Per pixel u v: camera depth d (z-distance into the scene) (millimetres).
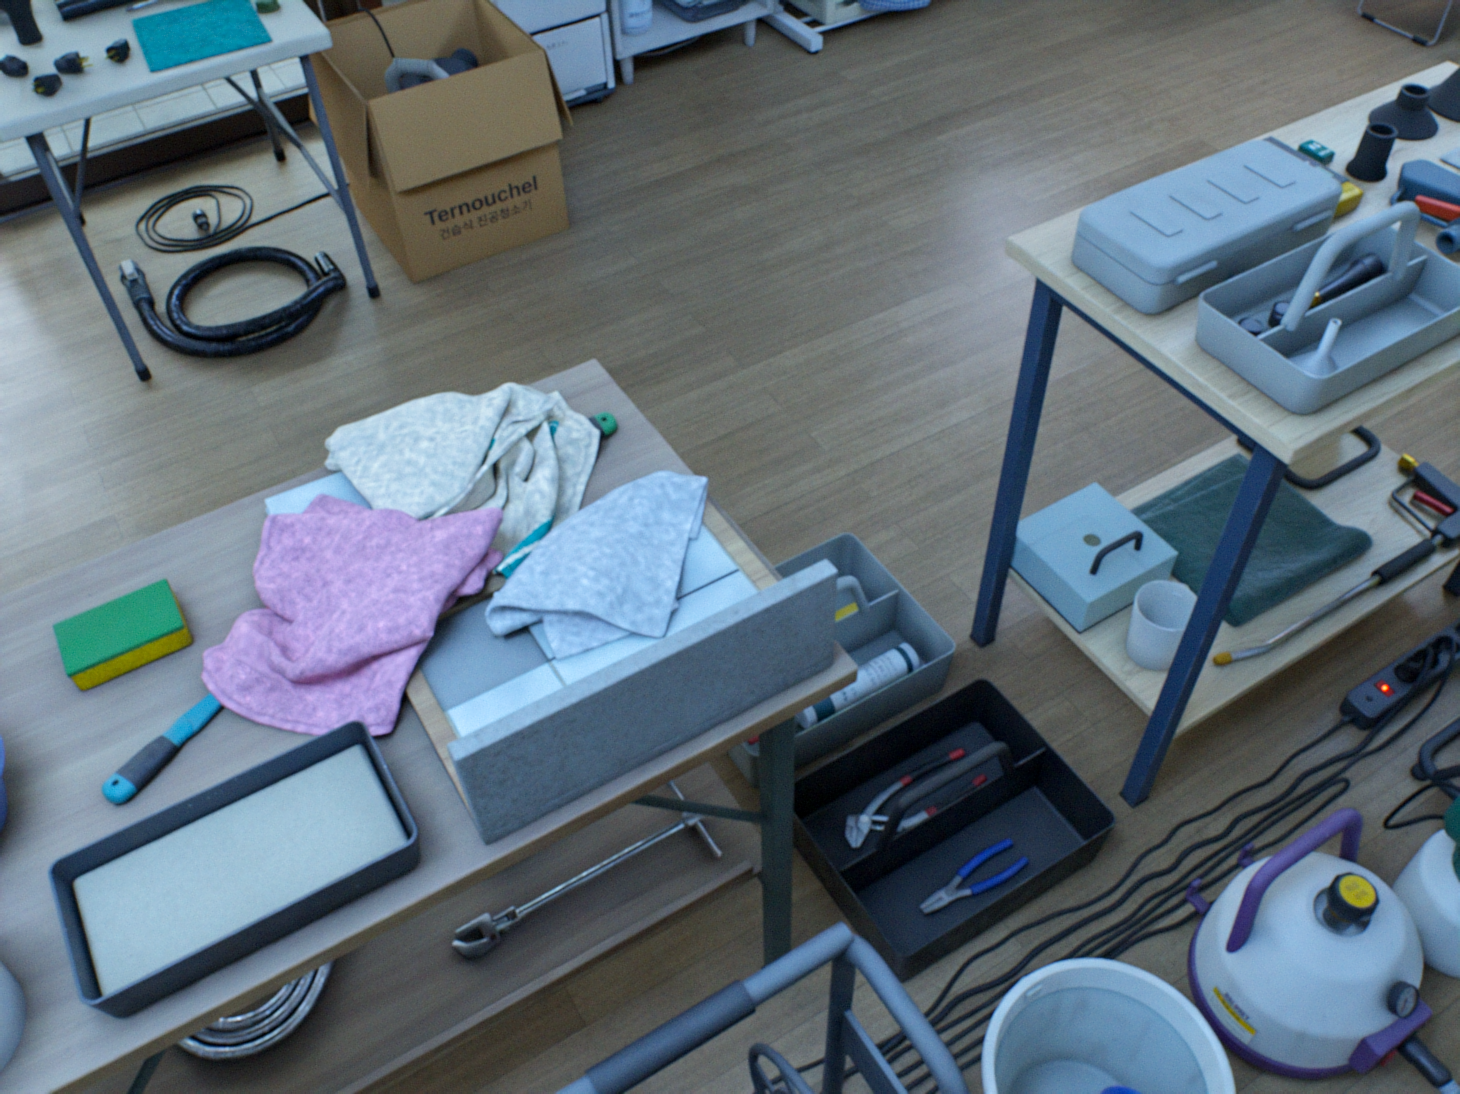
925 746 1907
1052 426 2405
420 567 1133
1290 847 1460
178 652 1171
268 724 1106
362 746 1060
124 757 1091
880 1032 1619
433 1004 1378
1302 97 3257
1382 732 1907
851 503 2279
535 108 2641
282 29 2313
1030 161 3069
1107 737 1918
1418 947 1497
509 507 1284
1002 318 2640
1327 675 1984
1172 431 2386
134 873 980
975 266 2772
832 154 3116
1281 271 1365
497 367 2579
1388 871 1748
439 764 1078
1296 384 1234
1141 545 1831
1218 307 1339
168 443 2450
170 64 2223
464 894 1468
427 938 1432
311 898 948
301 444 2435
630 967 1690
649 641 1132
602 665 1115
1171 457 2337
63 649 1136
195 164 3188
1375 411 1280
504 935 1432
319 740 1043
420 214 2688
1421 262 1352
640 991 1666
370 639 1091
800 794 1787
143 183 3134
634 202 2992
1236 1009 1508
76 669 1120
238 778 1019
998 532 1845
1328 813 1815
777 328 2639
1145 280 1354
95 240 2961
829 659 1128
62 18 2368
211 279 2831
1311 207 1409
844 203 2961
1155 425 2399
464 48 2913
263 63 2277
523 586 1134
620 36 3253
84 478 2389
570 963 1386
